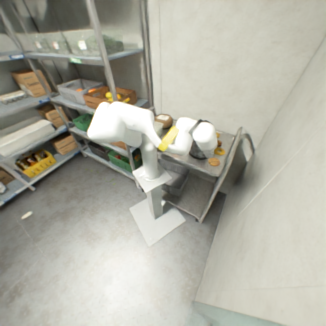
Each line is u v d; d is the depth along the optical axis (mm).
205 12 792
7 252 1316
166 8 875
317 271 235
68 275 1170
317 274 233
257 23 715
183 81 1100
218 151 954
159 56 1080
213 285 757
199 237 1329
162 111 1396
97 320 983
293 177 422
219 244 1009
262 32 725
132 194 1703
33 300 1072
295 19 647
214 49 873
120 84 1473
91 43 901
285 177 469
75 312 1016
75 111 2334
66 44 1075
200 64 965
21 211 1611
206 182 1538
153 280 1122
